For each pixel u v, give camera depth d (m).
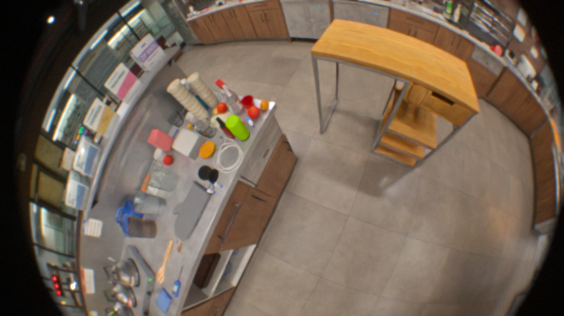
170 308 0.503
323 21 1.912
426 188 1.275
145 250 0.664
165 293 0.529
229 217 0.826
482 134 1.241
